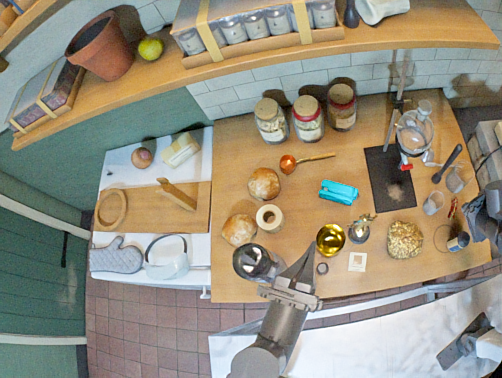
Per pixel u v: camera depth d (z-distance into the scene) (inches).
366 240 28.07
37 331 53.22
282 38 17.79
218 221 34.57
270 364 10.17
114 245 38.17
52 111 24.48
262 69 31.11
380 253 27.26
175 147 38.75
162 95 35.22
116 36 20.29
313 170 33.33
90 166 53.54
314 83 33.17
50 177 58.10
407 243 25.20
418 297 50.15
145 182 41.93
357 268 27.46
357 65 29.67
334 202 31.09
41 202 66.47
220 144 38.80
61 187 64.16
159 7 22.34
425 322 22.62
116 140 44.88
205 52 19.17
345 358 24.13
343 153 32.93
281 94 35.32
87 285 77.51
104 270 37.52
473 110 33.71
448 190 26.82
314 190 32.37
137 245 38.18
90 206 78.70
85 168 54.32
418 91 32.57
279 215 30.35
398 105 21.98
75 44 20.88
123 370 63.03
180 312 65.94
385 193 29.05
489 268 45.05
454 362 18.74
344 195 29.46
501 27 18.27
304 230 30.98
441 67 27.61
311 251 15.88
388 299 48.23
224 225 32.21
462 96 32.05
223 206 35.14
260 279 21.92
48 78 23.67
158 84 21.13
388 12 16.09
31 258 59.16
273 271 21.36
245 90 34.59
